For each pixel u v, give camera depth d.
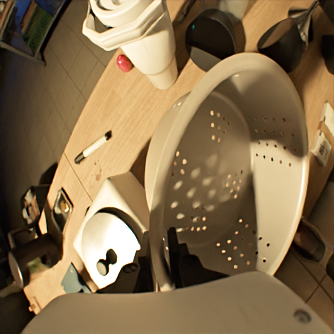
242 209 0.234
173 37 0.231
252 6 0.300
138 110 0.381
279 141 0.165
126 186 0.304
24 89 1.708
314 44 0.260
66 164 0.442
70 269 0.452
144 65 0.238
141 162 0.385
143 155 0.383
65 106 1.489
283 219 0.162
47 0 1.132
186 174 0.201
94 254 0.267
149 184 0.147
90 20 0.145
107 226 0.259
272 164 0.187
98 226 0.263
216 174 0.214
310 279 0.207
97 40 0.135
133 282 0.069
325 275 0.176
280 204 0.172
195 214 0.215
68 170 0.441
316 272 0.201
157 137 0.151
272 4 0.284
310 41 0.255
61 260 0.476
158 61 0.235
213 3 0.324
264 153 0.199
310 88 0.278
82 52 1.418
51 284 0.509
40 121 1.606
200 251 0.214
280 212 0.169
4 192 1.994
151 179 0.138
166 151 0.086
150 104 0.374
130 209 0.268
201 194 0.212
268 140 0.184
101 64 1.368
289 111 0.127
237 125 0.211
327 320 0.117
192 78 0.349
